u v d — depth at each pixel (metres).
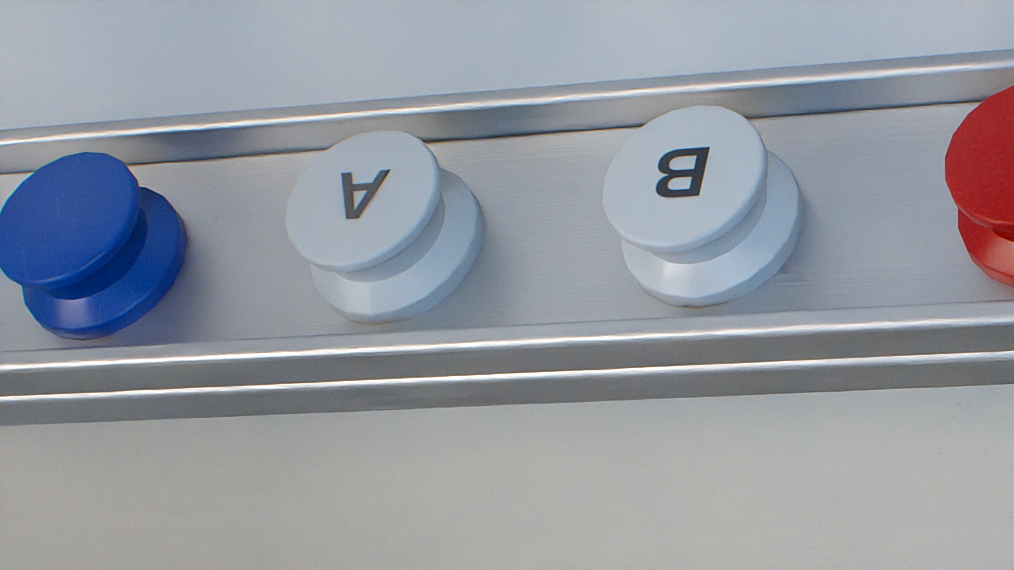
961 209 0.596
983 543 0.847
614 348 0.616
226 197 0.685
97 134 0.694
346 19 0.647
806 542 0.861
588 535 0.877
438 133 0.673
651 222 0.616
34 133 0.700
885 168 0.631
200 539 0.915
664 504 0.854
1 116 0.698
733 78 0.643
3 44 0.673
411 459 0.852
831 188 0.633
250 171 0.687
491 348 0.623
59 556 0.940
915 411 0.790
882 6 0.617
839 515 0.845
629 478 0.844
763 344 0.606
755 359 0.612
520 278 0.646
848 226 0.626
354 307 0.649
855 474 0.823
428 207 0.637
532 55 0.649
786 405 0.797
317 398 0.651
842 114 0.643
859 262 0.620
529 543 0.886
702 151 0.621
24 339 0.680
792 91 0.641
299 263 0.667
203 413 0.665
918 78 0.631
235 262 0.673
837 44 0.630
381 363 0.635
